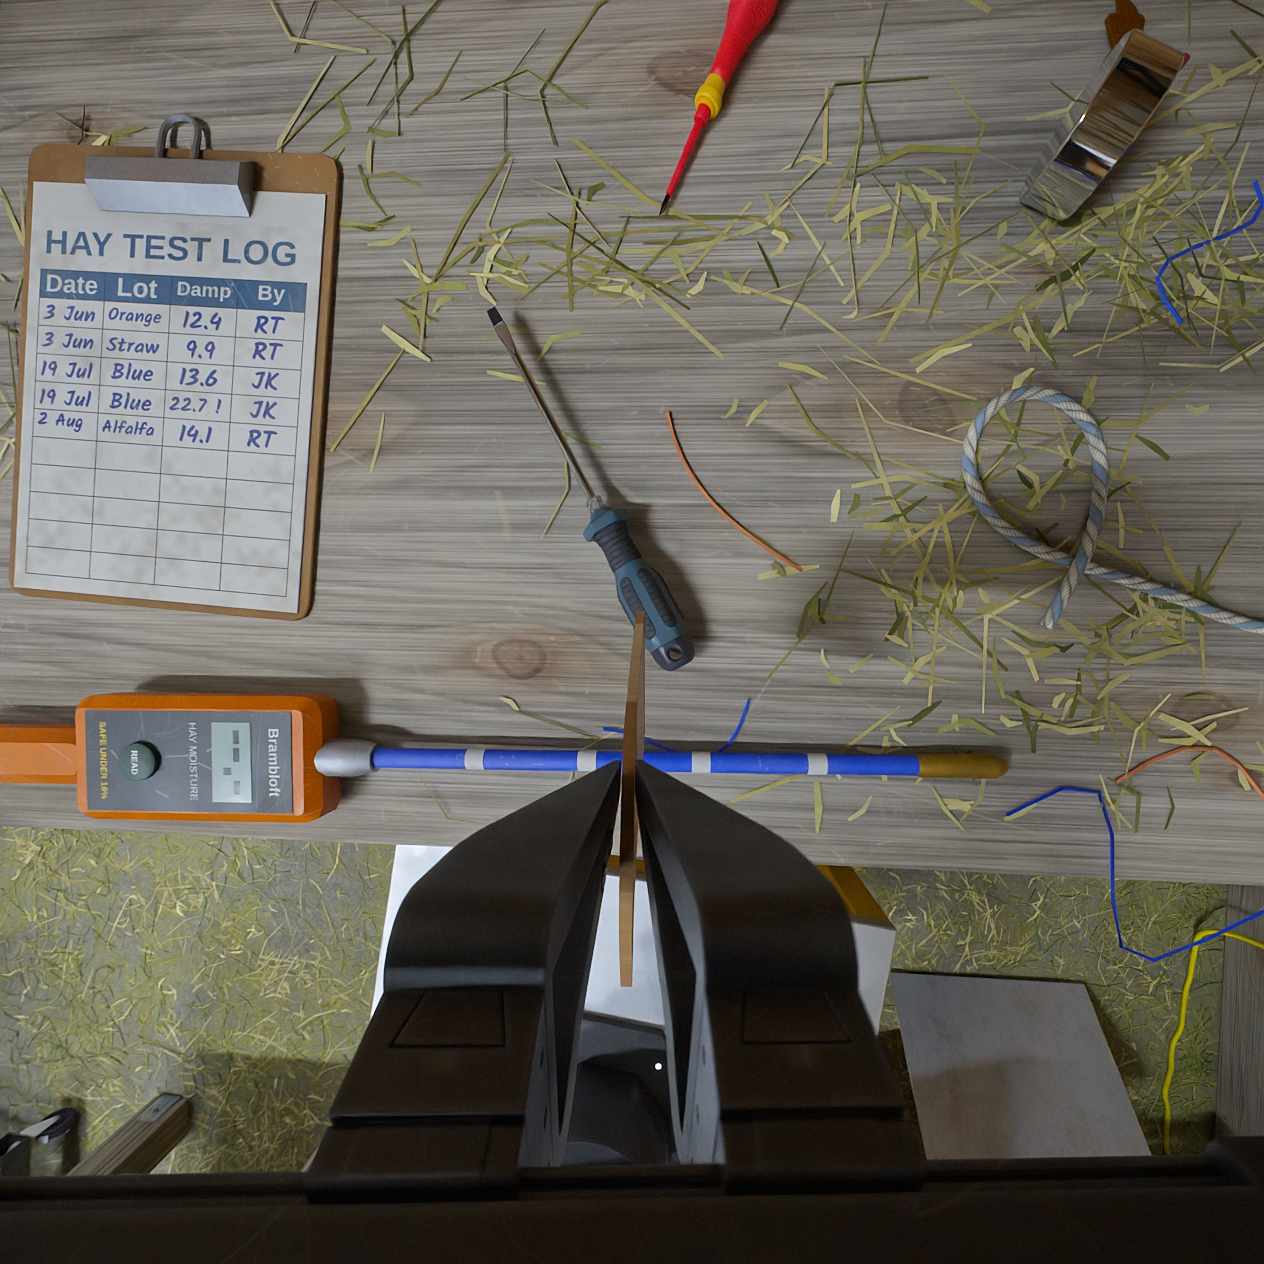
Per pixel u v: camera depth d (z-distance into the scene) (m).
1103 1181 0.052
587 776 0.123
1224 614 0.331
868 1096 0.055
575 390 0.361
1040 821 0.350
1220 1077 1.158
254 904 1.304
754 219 0.349
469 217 0.362
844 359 0.349
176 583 0.377
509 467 0.365
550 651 0.367
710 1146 0.058
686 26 0.349
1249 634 0.338
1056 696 0.345
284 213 0.365
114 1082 1.342
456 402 0.366
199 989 1.320
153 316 0.373
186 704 0.350
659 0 0.350
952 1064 1.092
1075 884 1.180
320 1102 1.308
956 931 1.199
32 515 0.383
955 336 0.344
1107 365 0.339
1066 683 0.345
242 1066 1.318
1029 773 0.349
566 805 0.102
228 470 0.372
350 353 0.370
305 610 0.373
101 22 0.374
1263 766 0.339
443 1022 0.060
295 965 1.302
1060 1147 1.009
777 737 0.359
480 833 0.087
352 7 0.363
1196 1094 1.175
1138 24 0.330
